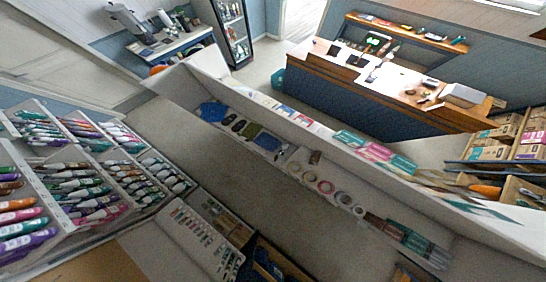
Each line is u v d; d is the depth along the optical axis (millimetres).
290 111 920
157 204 1221
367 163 530
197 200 1560
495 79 1613
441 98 1163
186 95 982
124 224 986
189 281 931
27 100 1328
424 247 549
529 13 1152
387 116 1444
